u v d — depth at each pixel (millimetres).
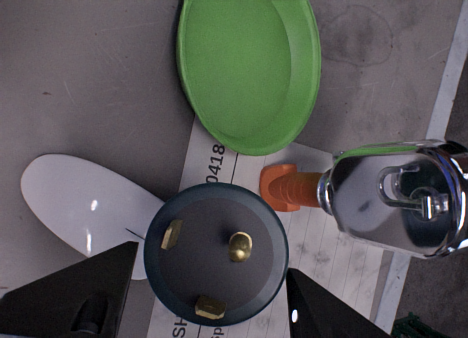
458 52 412
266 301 164
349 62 356
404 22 379
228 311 163
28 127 256
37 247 263
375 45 366
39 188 250
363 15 358
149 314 298
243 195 164
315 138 347
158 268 163
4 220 254
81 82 267
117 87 276
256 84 304
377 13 365
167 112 292
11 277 258
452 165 167
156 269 163
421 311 1681
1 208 253
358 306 381
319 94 345
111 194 259
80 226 253
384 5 367
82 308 116
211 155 308
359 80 362
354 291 378
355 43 357
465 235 168
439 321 1733
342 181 230
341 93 355
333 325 141
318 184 249
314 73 323
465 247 175
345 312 151
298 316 158
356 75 360
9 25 247
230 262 163
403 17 378
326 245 360
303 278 170
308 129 343
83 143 270
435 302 1713
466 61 1679
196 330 314
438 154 171
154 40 284
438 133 409
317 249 357
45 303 113
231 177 317
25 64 252
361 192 217
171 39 289
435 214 171
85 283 127
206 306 152
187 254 163
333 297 161
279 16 311
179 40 230
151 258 163
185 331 310
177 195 164
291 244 345
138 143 285
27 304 110
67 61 262
